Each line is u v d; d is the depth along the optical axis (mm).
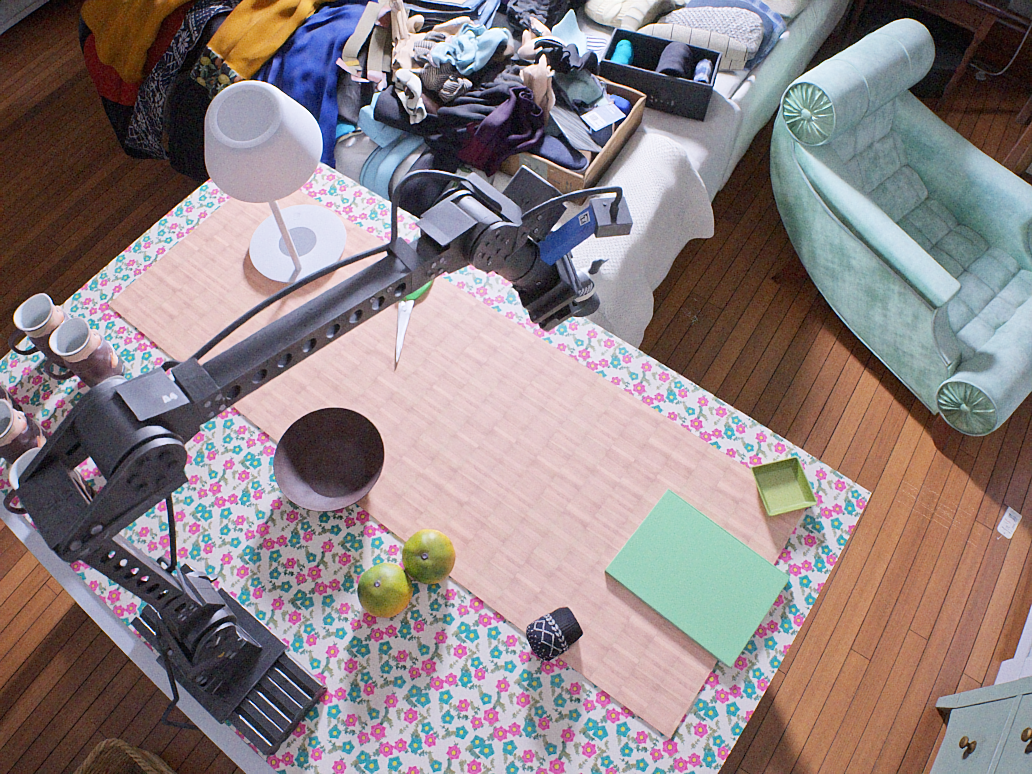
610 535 1138
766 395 2125
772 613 1077
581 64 1703
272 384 1273
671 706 1015
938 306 1764
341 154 1793
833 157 1908
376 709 1020
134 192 2548
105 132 2708
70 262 2400
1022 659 1649
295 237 1410
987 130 2675
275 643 1021
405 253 724
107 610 1090
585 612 1081
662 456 1201
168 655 949
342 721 1012
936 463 2013
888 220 1843
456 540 1137
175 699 968
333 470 1193
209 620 860
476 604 1092
